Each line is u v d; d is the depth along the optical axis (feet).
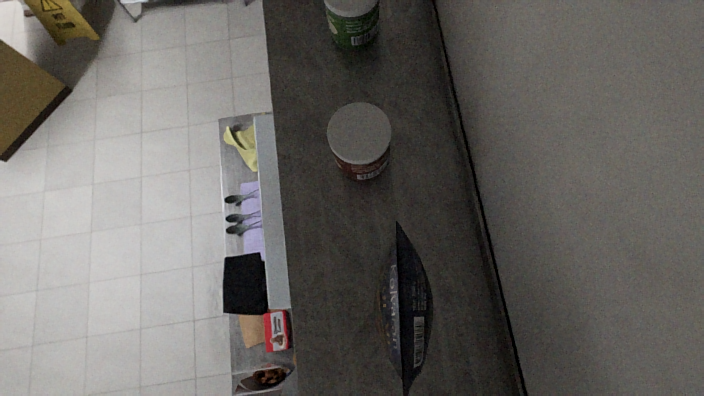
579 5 0.912
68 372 7.540
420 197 2.000
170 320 7.713
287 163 2.078
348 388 1.782
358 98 2.161
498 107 1.497
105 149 8.731
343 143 1.758
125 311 7.793
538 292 1.387
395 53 2.225
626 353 0.935
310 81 2.200
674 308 0.762
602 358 1.042
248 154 5.424
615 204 0.890
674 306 0.761
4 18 9.766
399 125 2.109
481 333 1.820
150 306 7.799
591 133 0.939
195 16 9.562
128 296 7.868
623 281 0.904
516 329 1.674
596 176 0.945
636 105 0.779
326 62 2.228
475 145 1.853
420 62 2.203
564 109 1.040
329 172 2.055
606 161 0.898
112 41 9.468
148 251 8.090
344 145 1.756
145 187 8.459
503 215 1.620
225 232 5.162
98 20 9.644
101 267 8.043
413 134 2.092
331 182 2.040
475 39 1.637
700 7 0.614
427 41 2.237
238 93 8.965
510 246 1.594
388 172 2.042
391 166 2.050
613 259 0.928
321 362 1.815
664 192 0.741
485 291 1.868
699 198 0.667
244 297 4.891
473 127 1.842
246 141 5.453
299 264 1.936
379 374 1.792
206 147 8.646
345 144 1.757
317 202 2.015
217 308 7.736
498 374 1.772
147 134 8.787
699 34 0.622
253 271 4.975
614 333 0.970
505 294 1.748
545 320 1.365
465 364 1.788
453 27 1.921
